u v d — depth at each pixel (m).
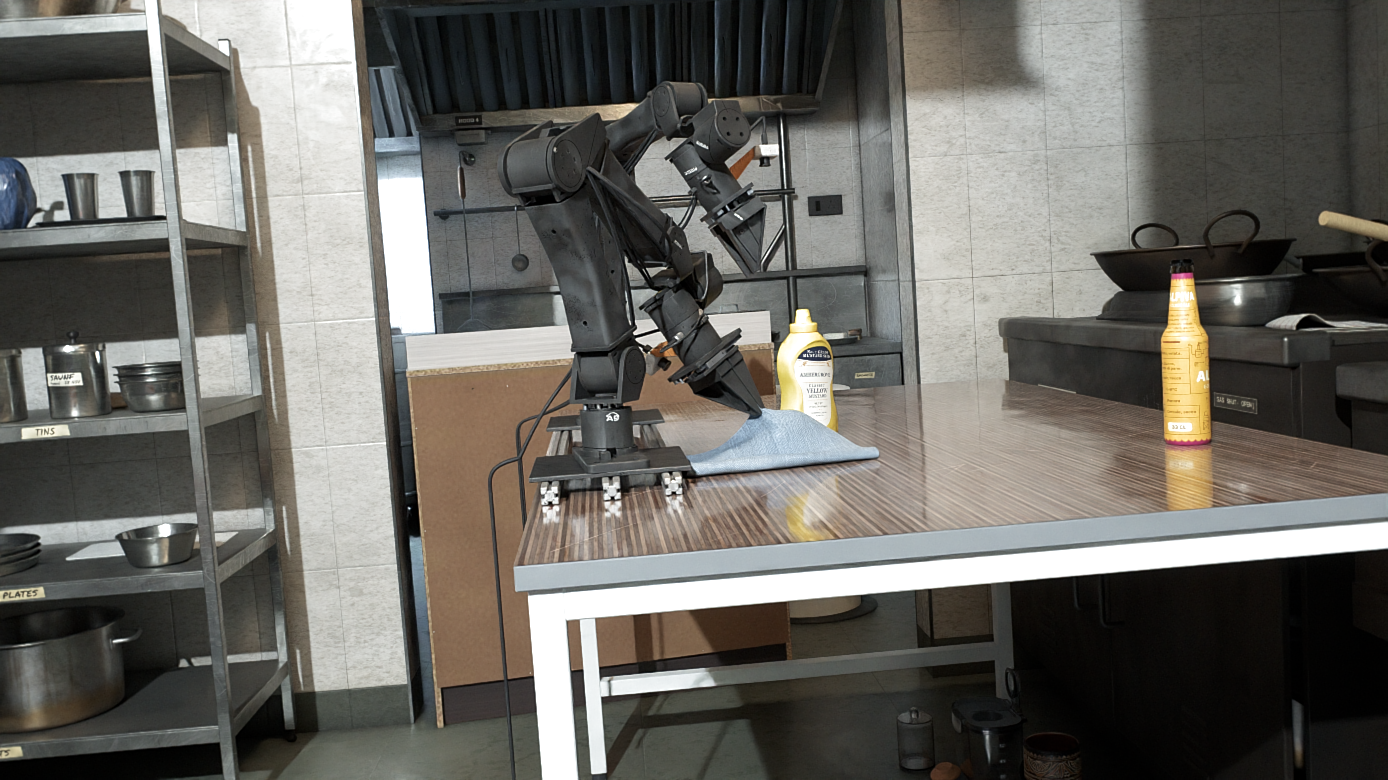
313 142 2.890
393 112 5.914
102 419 2.422
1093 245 3.034
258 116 2.877
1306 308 2.629
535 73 4.999
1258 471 1.293
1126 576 2.260
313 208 2.902
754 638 3.122
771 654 3.156
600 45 4.975
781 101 5.184
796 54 5.049
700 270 1.676
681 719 2.916
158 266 2.888
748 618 3.115
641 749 2.741
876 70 4.983
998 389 2.368
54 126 2.848
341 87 2.884
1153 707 2.182
